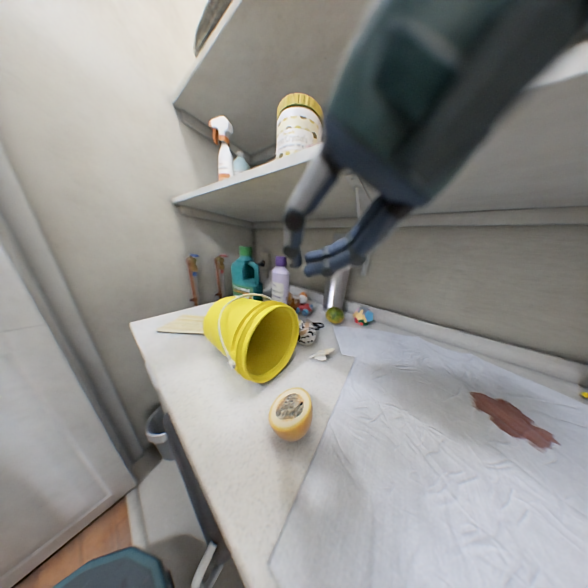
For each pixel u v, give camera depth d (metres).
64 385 0.448
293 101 0.280
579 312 0.372
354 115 0.055
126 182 0.538
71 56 0.410
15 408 0.396
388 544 0.148
